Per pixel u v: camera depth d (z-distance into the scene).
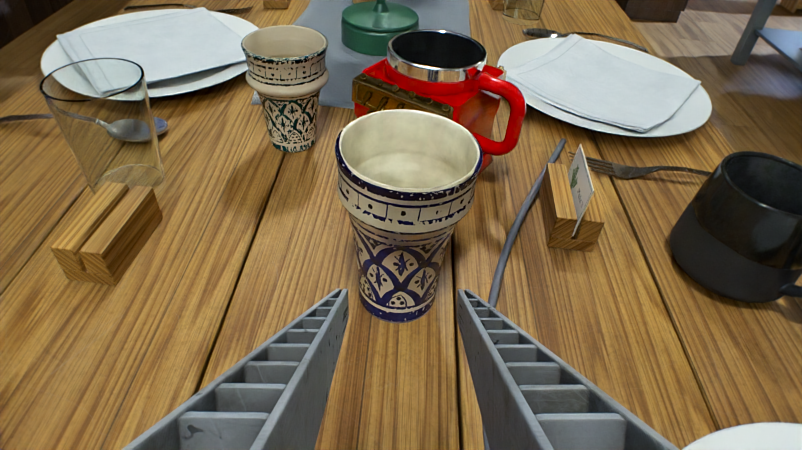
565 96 0.643
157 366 0.341
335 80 0.658
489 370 0.112
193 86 0.588
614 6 0.959
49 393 0.321
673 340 0.383
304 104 0.494
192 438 0.080
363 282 0.368
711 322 0.399
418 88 0.436
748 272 0.384
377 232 0.310
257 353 0.110
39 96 0.590
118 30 0.681
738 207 0.372
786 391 0.355
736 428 0.308
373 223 0.301
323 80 0.488
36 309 0.368
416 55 0.499
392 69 0.445
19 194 0.460
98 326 0.361
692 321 0.398
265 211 0.464
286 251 0.428
